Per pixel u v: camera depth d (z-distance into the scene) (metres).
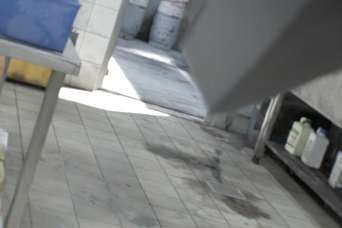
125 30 9.708
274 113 5.701
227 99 0.055
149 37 9.908
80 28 6.174
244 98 0.057
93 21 6.180
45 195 3.813
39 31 2.314
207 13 0.052
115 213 3.883
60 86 2.350
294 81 0.060
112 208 3.936
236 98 0.056
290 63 0.053
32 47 2.284
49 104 2.351
